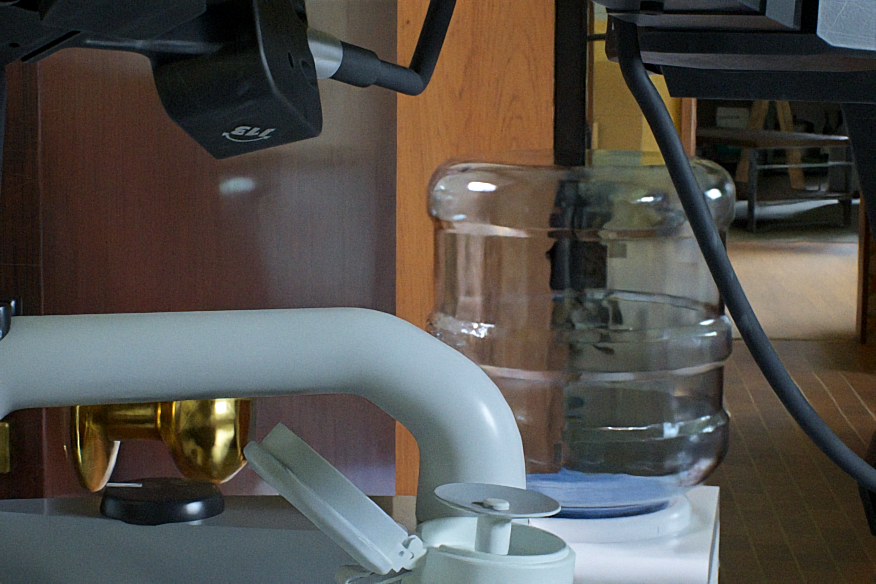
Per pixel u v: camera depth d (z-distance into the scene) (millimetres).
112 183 919
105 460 894
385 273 1629
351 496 500
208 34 471
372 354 723
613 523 2112
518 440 735
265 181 1213
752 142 10641
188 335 728
